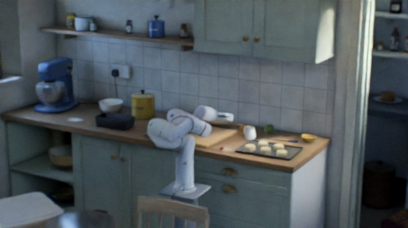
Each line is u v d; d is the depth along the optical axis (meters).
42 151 5.049
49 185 5.168
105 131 4.238
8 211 3.951
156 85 4.690
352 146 4.058
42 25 4.910
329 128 4.114
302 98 4.160
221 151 3.861
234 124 4.294
